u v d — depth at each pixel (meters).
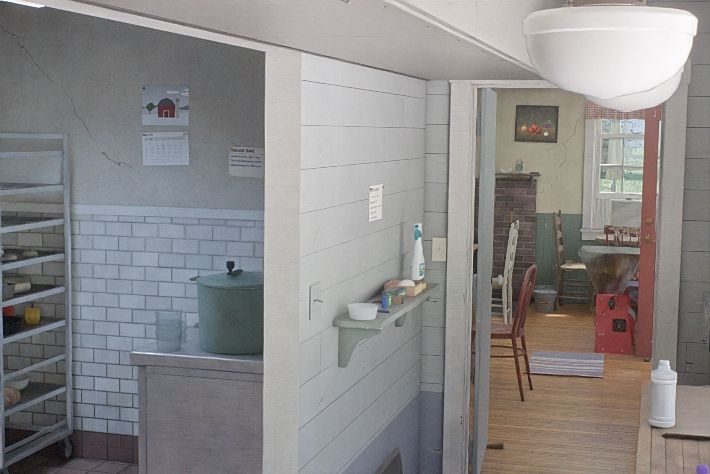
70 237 5.775
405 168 4.904
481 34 2.879
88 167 5.797
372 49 3.330
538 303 11.014
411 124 4.987
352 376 4.176
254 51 5.488
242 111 5.533
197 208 5.645
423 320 5.373
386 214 4.596
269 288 3.544
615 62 2.402
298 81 3.456
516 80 5.125
